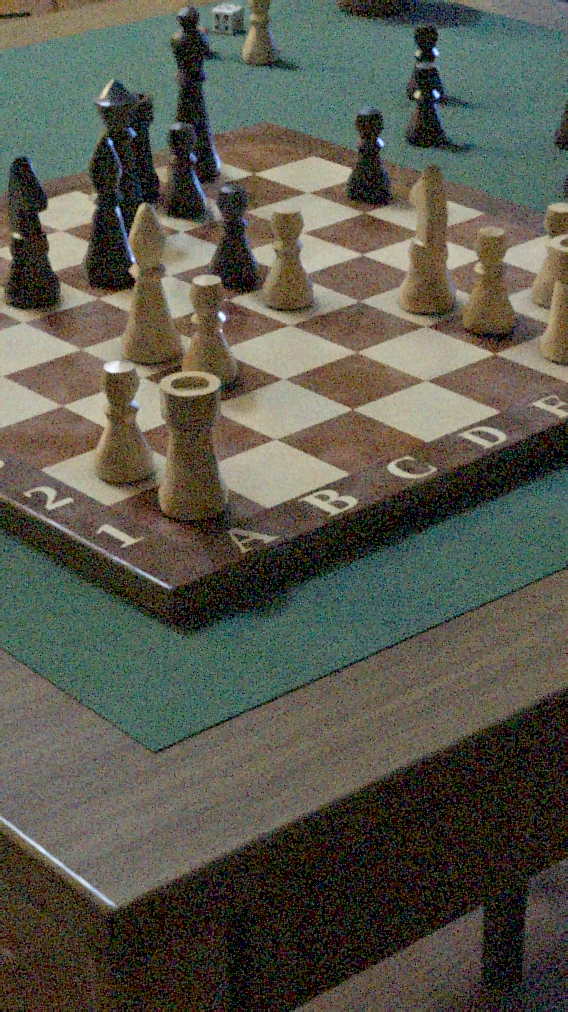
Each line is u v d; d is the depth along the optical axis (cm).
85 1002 78.1
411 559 83.7
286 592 81.5
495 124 130.8
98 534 82.8
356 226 111.8
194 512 83.4
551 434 90.7
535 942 183.2
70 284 105.2
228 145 123.4
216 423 91.3
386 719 74.0
